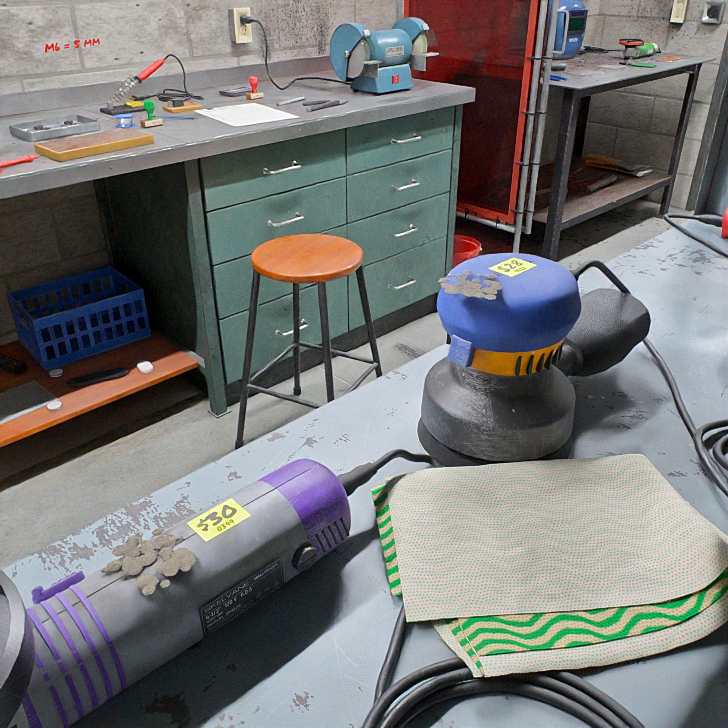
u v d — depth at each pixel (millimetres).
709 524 454
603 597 418
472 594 419
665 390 627
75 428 2278
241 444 2168
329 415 594
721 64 3748
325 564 451
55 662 328
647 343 679
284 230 2230
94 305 2243
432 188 2652
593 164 4076
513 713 363
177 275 2286
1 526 1892
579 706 359
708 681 378
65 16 2178
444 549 446
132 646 349
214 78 2589
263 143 2018
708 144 3958
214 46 2552
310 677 381
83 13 2210
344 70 2397
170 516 489
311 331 2486
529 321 464
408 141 2413
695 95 3901
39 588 357
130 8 2302
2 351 2335
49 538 1853
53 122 2009
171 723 358
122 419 2322
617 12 4050
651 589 423
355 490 512
